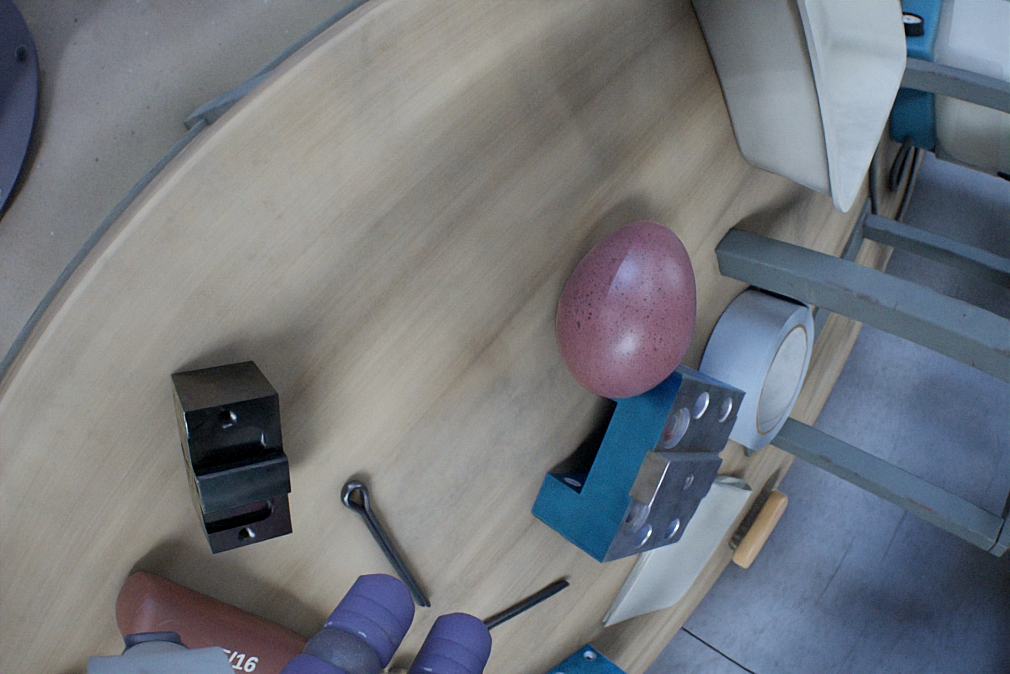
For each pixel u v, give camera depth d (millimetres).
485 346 232
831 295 277
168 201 132
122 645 156
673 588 466
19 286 683
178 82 768
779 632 528
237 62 826
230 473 139
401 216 186
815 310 504
